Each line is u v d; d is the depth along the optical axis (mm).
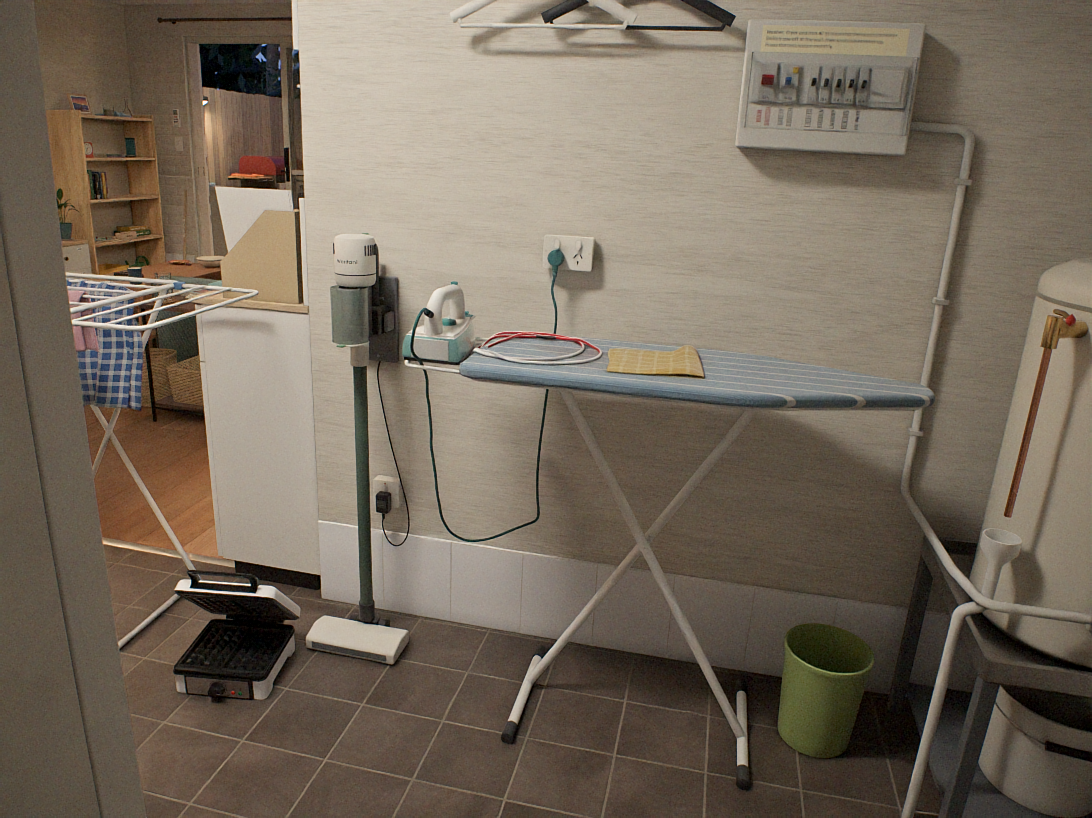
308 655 2032
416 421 2059
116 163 6642
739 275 1769
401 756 1707
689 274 1793
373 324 1923
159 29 6523
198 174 6889
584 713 1868
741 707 1870
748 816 1586
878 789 1666
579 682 1978
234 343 2140
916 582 1811
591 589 2076
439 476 2091
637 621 2073
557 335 1781
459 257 1905
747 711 1896
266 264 2056
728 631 2021
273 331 2102
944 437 1768
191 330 3935
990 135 1575
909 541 1855
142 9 6503
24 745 201
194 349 3963
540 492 2037
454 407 2023
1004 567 1451
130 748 245
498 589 2141
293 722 1791
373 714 1831
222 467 2269
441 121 1820
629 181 1764
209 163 8520
